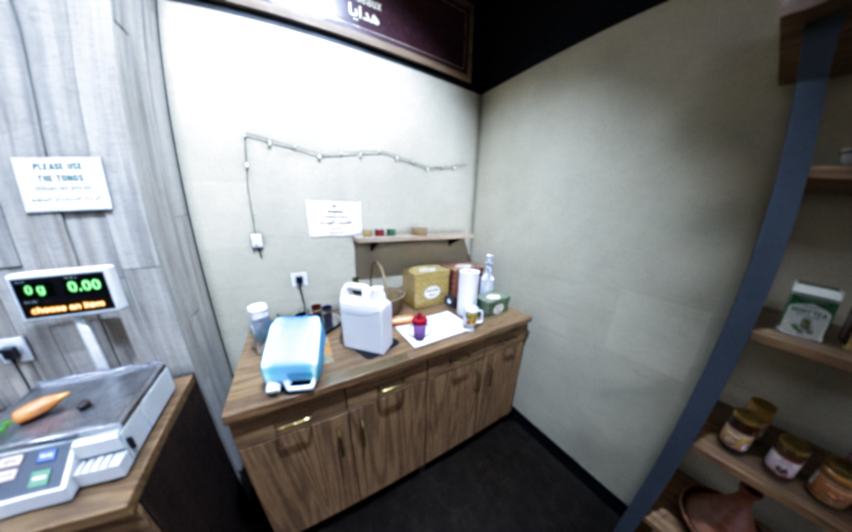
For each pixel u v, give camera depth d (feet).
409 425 3.610
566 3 3.253
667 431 2.898
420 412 3.660
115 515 1.275
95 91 1.713
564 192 3.827
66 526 1.123
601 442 3.723
